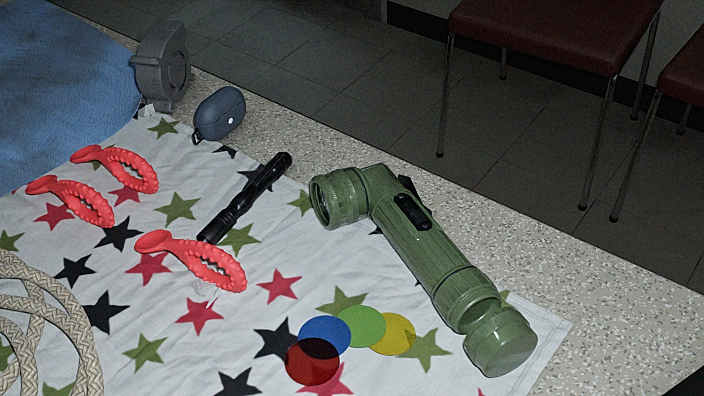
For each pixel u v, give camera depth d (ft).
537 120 7.180
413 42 8.358
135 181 2.220
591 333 1.772
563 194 6.401
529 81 7.665
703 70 4.998
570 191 6.423
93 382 1.692
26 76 2.773
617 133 6.959
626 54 5.307
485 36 5.707
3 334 1.879
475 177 6.635
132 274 2.003
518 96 7.488
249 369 1.756
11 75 2.785
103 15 9.300
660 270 5.715
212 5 9.302
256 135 2.422
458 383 1.692
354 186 1.985
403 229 1.884
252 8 9.176
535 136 7.003
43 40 2.963
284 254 2.022
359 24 8.726
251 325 1.851
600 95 7.376
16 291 1.984
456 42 8.174
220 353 1.795
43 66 2.817
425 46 8.281
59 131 2.502
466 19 5.728
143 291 1.956
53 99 2.647
